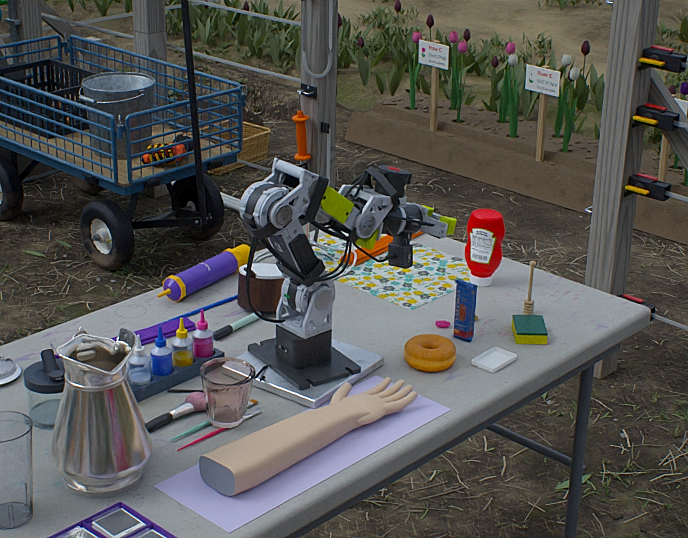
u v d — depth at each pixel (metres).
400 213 2.323
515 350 2.393
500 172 5.380
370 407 2.124
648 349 4.043
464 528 3.148
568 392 3.781
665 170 4.914
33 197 5.170
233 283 2.645
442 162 5.570
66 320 4.157
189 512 1.898
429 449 2.127
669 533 3.144
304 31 4.302
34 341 2.392
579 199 5.137
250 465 1.924
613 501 3.266
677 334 4.144
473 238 2.616
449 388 2.256
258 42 6.952
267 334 2.435
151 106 4.493
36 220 4.944
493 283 2.669
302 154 4.453
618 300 2.603
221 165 4.549
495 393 2.245
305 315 2.221
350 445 2.074
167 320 2.470
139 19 4.929
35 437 2.082
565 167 5.240
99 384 1.872
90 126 4.491
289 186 2.174
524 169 5.310
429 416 2.163
